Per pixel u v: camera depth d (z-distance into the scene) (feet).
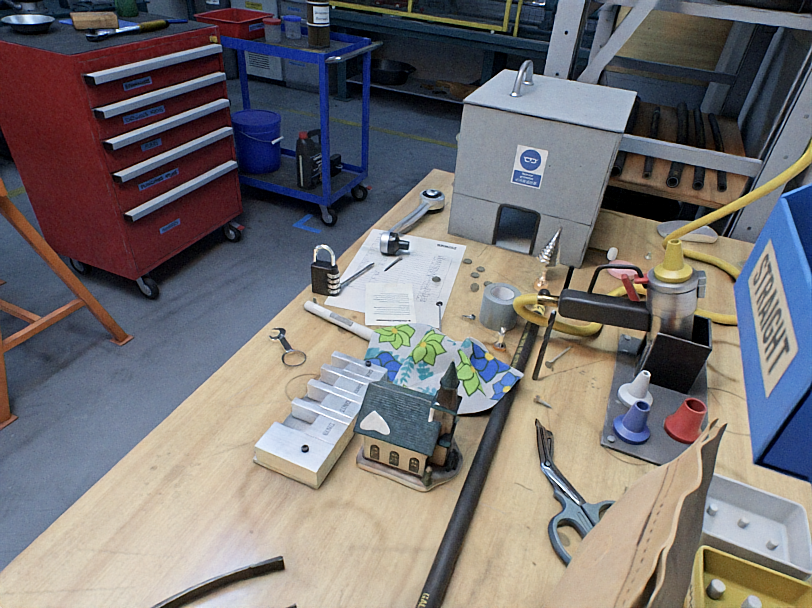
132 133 6.178
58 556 1.591
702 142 4.664
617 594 0.899
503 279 2.961
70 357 6.376
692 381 2.264
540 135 2.782
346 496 1.820
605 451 2.054
